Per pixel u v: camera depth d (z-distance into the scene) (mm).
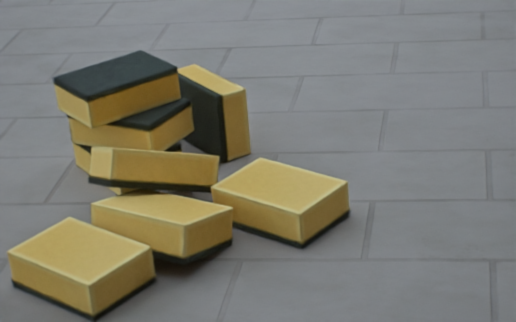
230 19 1571
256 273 960
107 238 967
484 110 1217
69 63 1470
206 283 953
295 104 1280
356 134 1192
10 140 1262
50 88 1396
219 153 1156
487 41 1402
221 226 989
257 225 1013
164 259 962
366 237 997
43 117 1314
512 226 991
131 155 1019
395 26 1483
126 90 1102
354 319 885
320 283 936
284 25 1527
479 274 926
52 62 1480
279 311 904
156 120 1099
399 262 954
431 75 1320
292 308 906
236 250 998
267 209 997
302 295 922
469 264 941
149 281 954
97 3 1695
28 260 945
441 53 1380
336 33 1479
